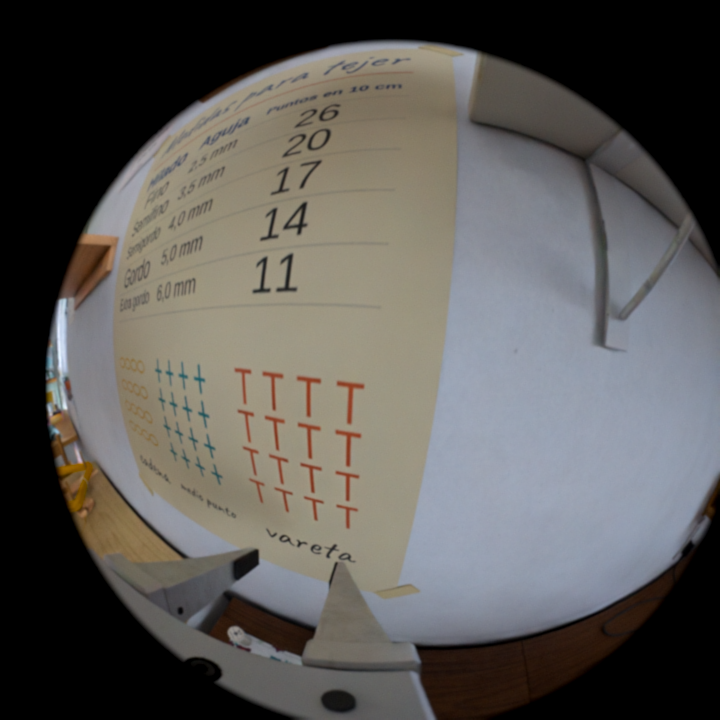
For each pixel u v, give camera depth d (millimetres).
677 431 102
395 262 108
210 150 91
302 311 120
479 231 100
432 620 187
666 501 118
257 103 74
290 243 111
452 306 112
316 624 231
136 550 176
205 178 100
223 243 114
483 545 145
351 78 67
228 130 84
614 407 110
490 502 135
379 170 95
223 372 135
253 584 218
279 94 72
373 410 128
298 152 94
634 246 81
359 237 107
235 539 185
